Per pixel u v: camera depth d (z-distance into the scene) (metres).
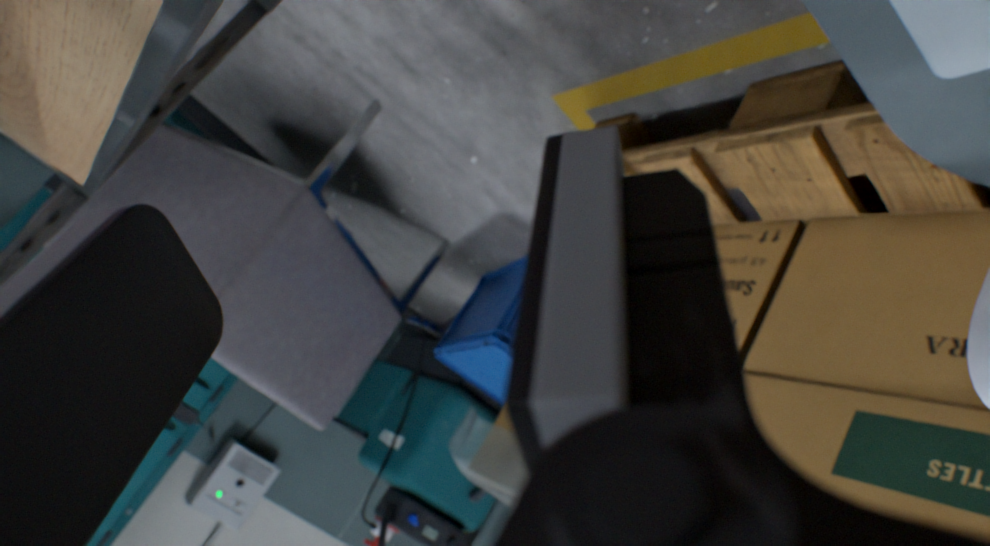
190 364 0.082
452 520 2.502
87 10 0.301
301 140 2.150
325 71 1.663
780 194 0.921
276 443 3.134
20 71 0.481
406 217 2.218
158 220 0.080
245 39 1.755
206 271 1.450
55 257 0.069
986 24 0.429
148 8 0.262
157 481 2.358
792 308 0.846
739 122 0.925
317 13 1.456
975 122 0.501
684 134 1.145
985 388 0.214
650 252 0.051
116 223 0.073
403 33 1.345
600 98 1.185
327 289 1.717
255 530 3.082
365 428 2.768
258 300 1.515
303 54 1.651
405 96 1.554
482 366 1.977
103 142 0.529
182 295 0.082
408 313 3.339
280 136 2.223
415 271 2.675
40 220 0.864
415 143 1.729
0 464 0.058
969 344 0.232
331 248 1.672
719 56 0.963
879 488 0.633
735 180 0.949
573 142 0.061
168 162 1.663
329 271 1.697
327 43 1.542
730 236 1.016
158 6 0.255
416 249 2.439
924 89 0.501
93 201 1.649
